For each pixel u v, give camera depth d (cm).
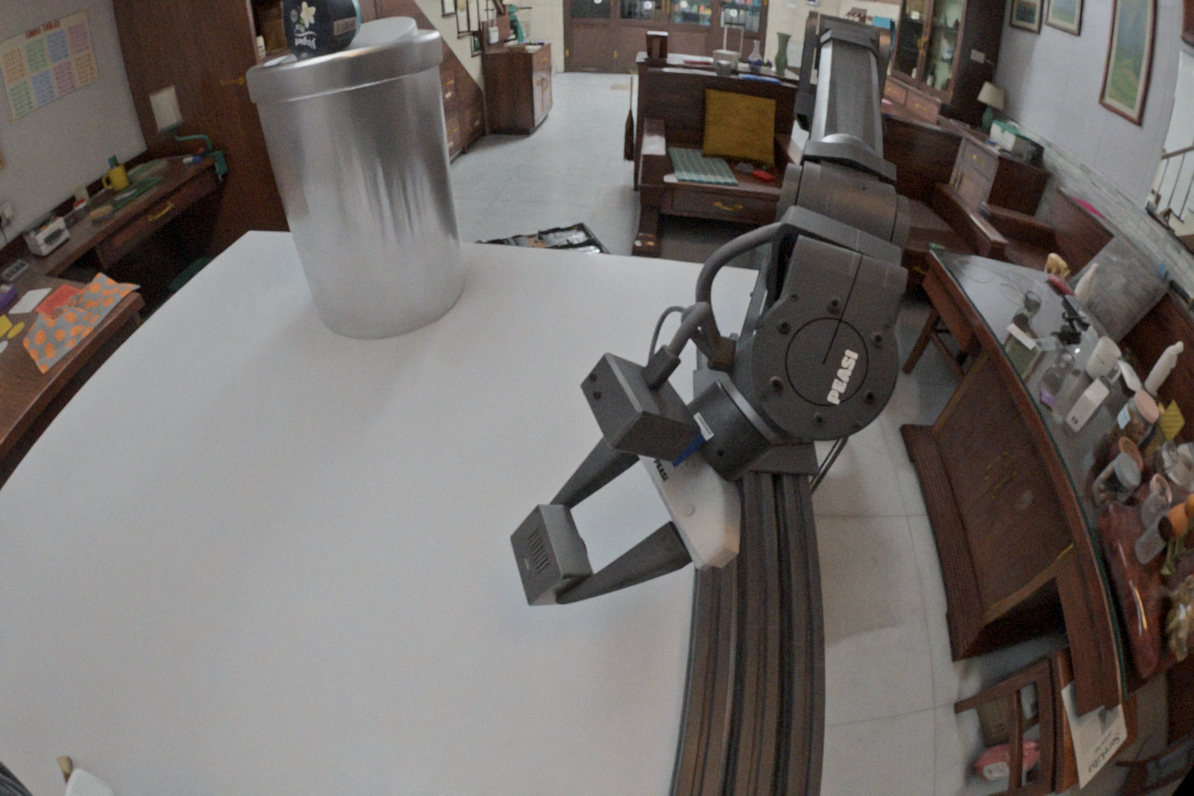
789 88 211.3
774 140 226.1
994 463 86.8
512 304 73.1
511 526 44.2
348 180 52.8
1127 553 29.6
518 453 51.4
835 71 28.4
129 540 38.7
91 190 143.5
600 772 25.3
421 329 69.0
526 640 35.0
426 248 63.6
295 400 57.9
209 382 60.3
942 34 262.4
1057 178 160.4
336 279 61.2
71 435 49.8
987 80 211.8
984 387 97.6
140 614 32.0
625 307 71.6
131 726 21.9
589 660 33.3
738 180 202.3
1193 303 58.2
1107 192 119.2
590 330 67.6
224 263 88.2
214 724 25.1
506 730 28.5
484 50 346.8
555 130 394.1
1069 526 48.1
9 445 47.2
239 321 71.9
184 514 42.8
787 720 25.7
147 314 184.6
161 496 44.2
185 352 65.7
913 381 150.5
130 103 154.7
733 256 21.0
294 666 31.4
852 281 15.5
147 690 25.6
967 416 103.8
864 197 20.1
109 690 24.0
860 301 15.3
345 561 40.6
